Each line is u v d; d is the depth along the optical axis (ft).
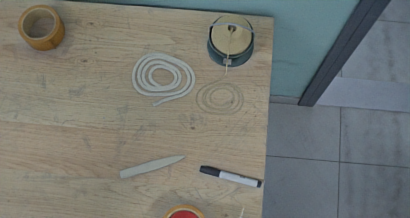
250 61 3.777
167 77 3.745
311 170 6.024
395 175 6.004
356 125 6.172
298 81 5.463
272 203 5.921
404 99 6.249
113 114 3.670
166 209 3.486
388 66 6.379
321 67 4.899
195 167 3.564
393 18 6.560
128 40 3.826
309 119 6.194
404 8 6.600
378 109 6.215
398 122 6.182
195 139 3.618
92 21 3.870
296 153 6.080
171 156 3.570
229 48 3.491
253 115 3.665
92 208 3.488
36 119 3.661
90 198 3.507
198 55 3.791
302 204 5.916
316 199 5.931
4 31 3.852
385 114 6.210
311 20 4.005
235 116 3.663
